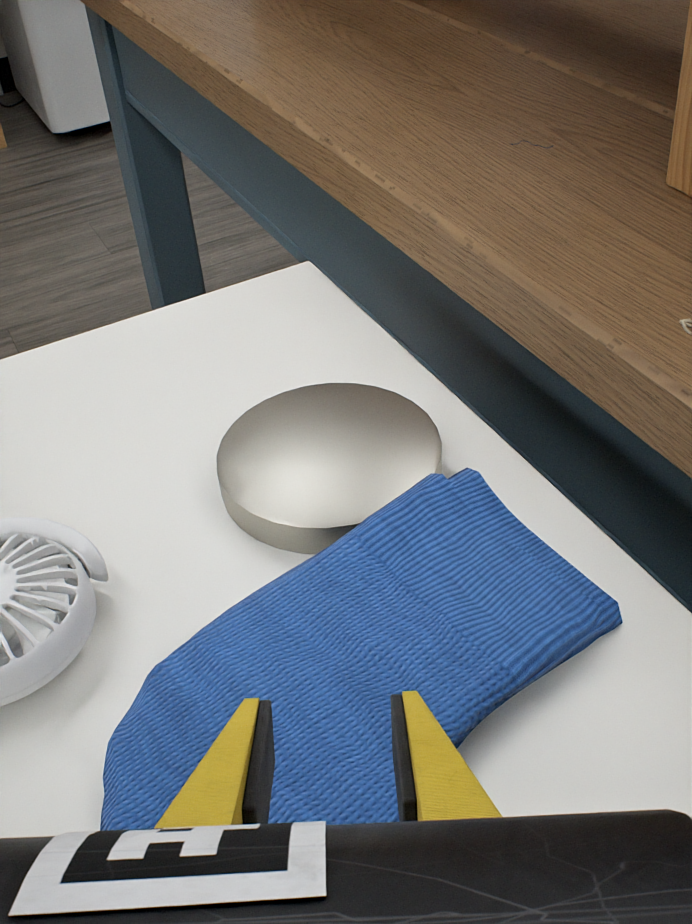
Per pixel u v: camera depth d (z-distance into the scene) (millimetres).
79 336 473
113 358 455
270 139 570
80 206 2321
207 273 2021
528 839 63
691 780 269
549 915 55
